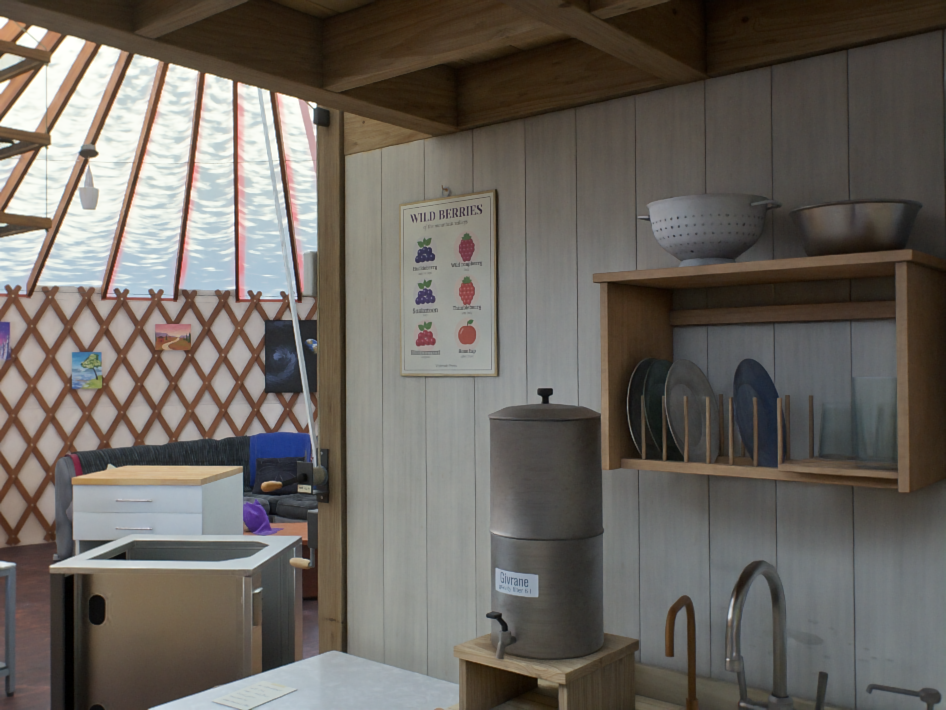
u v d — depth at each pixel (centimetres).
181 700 199.8
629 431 170.7
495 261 211.9
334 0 176.6
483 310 214.0
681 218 158.7
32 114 618.6
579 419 169.0
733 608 148.5
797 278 161.1
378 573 235.6
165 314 886.5
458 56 166.9
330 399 244.9
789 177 170.2
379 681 210.9
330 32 184.4
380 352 235.6
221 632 327.6
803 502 168.2
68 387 846.7
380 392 235.5
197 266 852.4
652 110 187.8
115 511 532.8
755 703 165.3
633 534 189.9
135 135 667.7
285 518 792.7
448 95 215.3
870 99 161.3
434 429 224.0
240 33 170.8
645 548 188.2
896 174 158.6
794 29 167.7
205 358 900.9
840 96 164.5
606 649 172.3
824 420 165.9
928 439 142.0
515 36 156.9
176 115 653.2
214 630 327.8
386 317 234.3
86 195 640.4
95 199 644.2
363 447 239.2
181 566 320.9
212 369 898.9
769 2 170.6
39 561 756.9
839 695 164.0
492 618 163.3
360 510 239.8
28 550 802.7
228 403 902.5
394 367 232.5
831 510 165.1
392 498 232.7
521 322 208.0
